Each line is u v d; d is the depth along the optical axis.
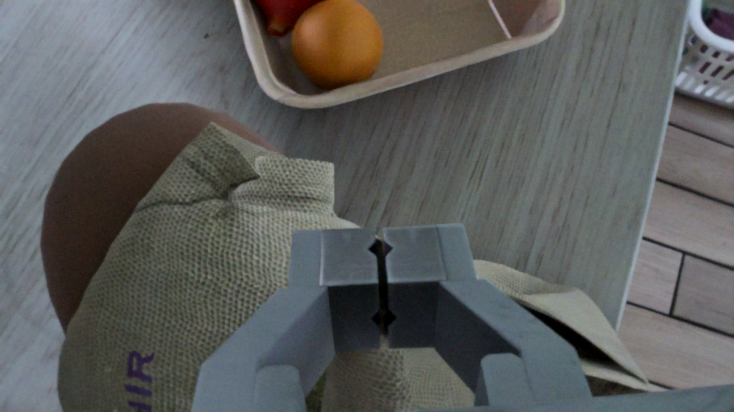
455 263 0.102
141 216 0.218
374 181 0.336
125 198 0.242
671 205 1.264
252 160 0.253
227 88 0.349
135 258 0.214
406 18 0.367
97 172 0.251
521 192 0.338
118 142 0.258
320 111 0.347
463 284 0.098
